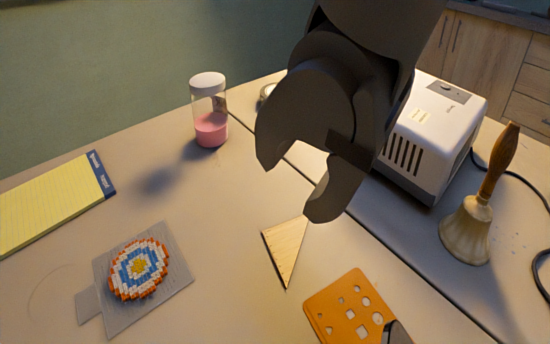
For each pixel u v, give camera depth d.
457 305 0.291
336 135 0.141
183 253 0.340
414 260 0.338
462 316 0.278
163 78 1.640
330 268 0.331
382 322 0.278
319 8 0.150
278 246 0.351
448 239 0.350
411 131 0.383
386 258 0.341
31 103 1.181
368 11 0.107
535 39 1.217
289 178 0.458
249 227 0.378
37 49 1.127
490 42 1.394
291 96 0.151
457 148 0.360
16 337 0.243
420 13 0.102
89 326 0.260
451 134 0.378
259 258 0.340
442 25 1.586
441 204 0.416
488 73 1.449
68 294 0.284
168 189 0.428
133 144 0.522
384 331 0.095
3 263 0.305
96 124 1.445
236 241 0.359
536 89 1.272
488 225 0.318
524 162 0.514
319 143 0.154
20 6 1.027
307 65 0.137
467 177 0.470
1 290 0.278
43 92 1.203
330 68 0.130
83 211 0.380
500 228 0.376
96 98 1.397
